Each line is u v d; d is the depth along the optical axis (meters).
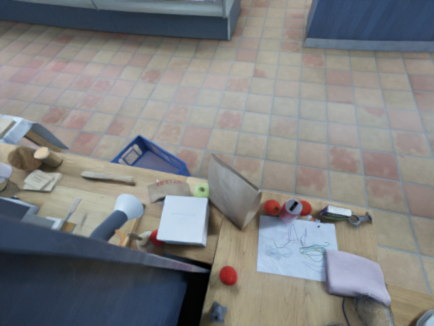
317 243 0.778
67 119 2.446
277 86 2.505
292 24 3.164
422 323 0.679
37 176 0.966
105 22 3.249
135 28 3.216
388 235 1.606
